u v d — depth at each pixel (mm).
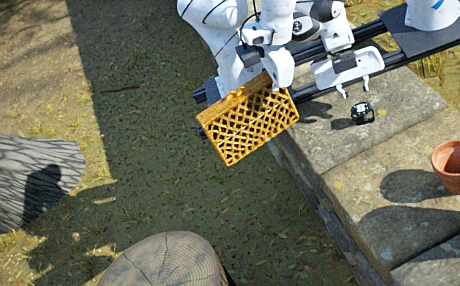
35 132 3661
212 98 1986
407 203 1452
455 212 1385
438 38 1790
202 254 1925
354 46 2027
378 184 1527
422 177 1493
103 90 3782
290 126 1814
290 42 2146
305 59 2009
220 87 2000
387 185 1514
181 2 1753
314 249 2328
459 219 1368
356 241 1753
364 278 2010
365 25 1984
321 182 1620
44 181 3068
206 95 2011
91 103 3752
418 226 1393
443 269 1292
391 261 1360
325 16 1418
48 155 3062
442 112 1630
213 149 2991
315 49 1988
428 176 1489
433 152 1405
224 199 2706
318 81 1674
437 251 1329
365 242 1426
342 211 1520
